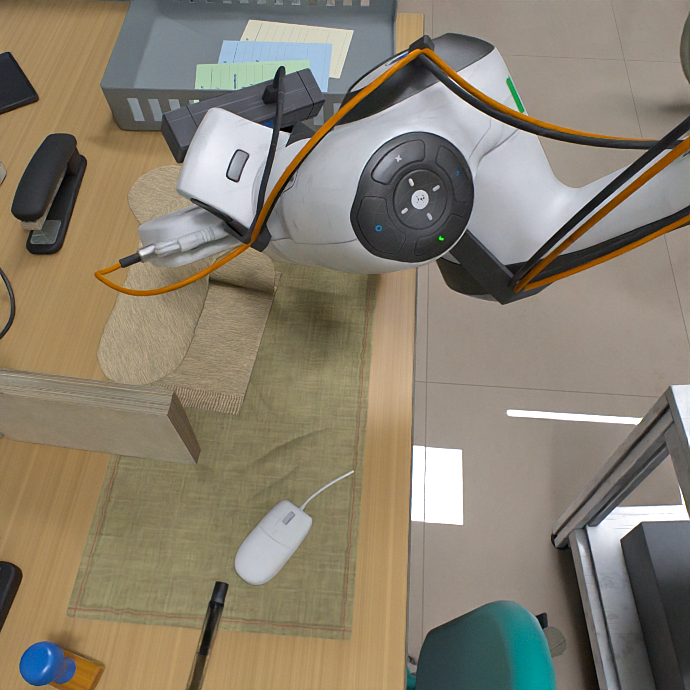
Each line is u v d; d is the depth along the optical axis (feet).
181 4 3.092
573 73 6.786
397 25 3.083
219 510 1.872
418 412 4.772
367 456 1.960
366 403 2.048
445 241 1.214
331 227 1.212
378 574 1.782
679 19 7.269
